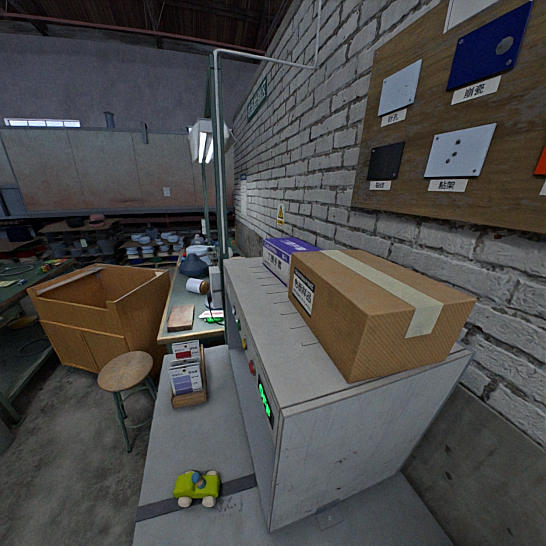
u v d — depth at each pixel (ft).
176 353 2.528
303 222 3.206
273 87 3.728
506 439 1.053
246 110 5.703
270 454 1.834
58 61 18.961
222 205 2.635
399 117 1.457
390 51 1.439
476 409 1.195
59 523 3.001
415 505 1.503
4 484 3.376
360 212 2.034
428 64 1.211
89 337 4.860
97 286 6.587
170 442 1.936
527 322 0.961
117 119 22.321
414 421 1.239
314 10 2.287
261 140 4.722
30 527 2.919
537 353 0.931
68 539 2.848
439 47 1.135
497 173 0.983
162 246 13.531
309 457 0.991
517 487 1.004
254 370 1.207
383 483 1.646
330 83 2.211
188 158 15.868
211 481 1.568
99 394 5.228
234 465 1.778
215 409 2.270
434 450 1.469
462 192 1.147
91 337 4.841
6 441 3.877
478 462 1.189
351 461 1.198
